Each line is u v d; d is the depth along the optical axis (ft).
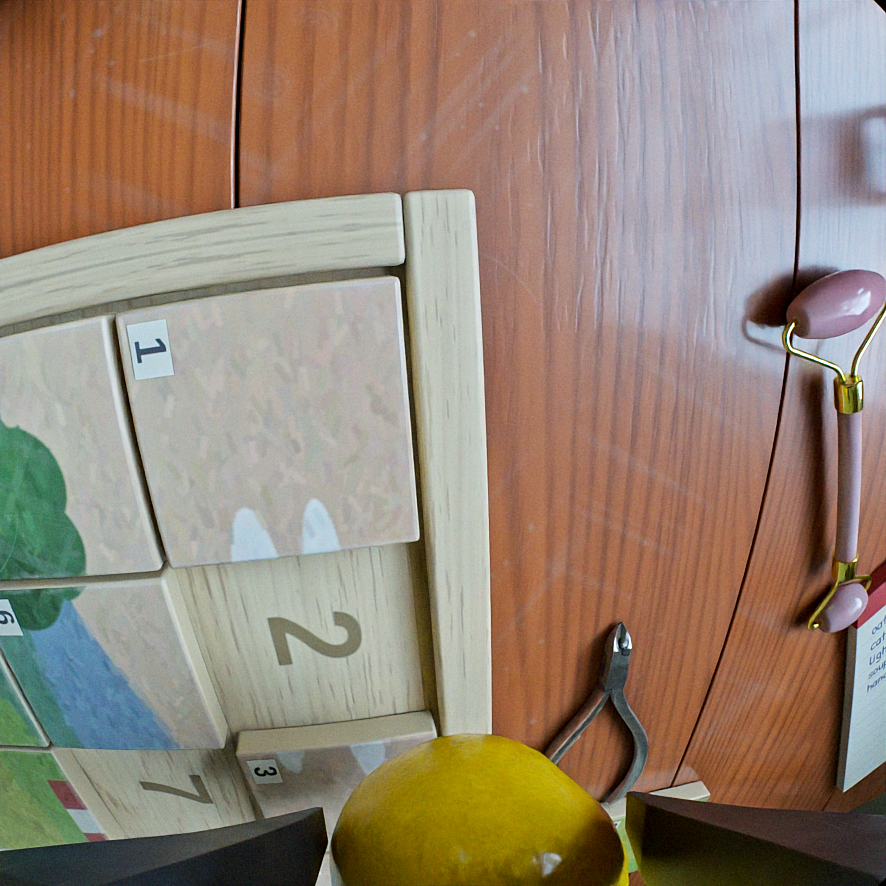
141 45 0.335
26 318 0.351
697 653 0.626
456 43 0.378
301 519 0.426
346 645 0.512
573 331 0.470
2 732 0.447
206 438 0.394
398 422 0.415
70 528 0.396
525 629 0.562
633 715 0.612
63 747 0.465
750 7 0.392
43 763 0.467
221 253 0.365
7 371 0.349
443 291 0.400
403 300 0.423
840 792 0.910
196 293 0.394
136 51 0.335
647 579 0.570
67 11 0.311
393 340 0.396
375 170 0.403
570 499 0.521
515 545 0.527
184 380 0.379
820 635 0.677
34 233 0.366
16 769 0.466
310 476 0.417
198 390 0.383
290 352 0.386
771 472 0.559
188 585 0.467
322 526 0.431
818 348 0.521
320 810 0.351
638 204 0.443
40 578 0.405
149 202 0.380
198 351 0.374
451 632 0.495
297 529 0.428
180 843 0.223
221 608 0.480
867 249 0.494
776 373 0.520
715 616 0.611
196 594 0.471
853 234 0.486
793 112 0.433
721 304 0.485
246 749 0.501
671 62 0.404
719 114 0.425
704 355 0.499
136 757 0.523
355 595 0.497
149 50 0.338
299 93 0.373
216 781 0.550
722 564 0.585
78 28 0.318
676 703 0.651
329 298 0.379
